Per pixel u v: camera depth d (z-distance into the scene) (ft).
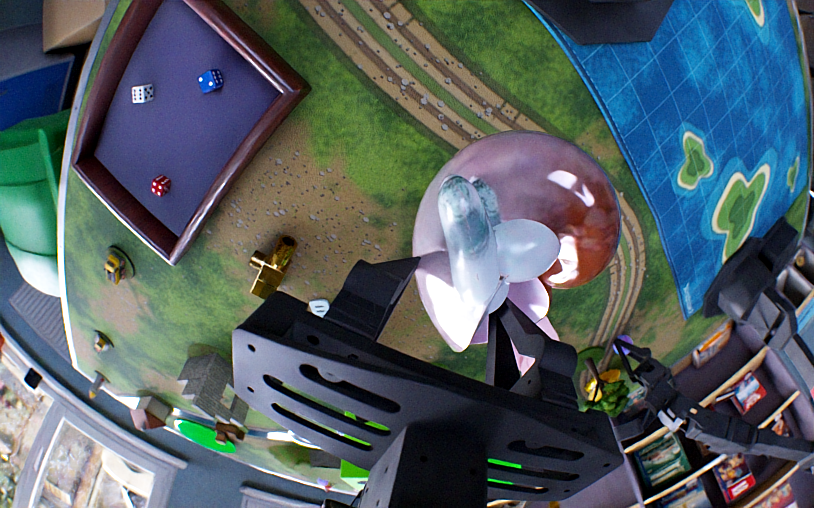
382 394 0.260
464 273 0.493
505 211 0.502
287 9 0.638
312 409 0.292
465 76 0.776
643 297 1.336
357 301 0.366
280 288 1.159
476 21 0.689
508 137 0.506
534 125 0.858
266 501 4.167
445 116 0.838
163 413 1.782
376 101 0.805
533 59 0.747
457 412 0.255
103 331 1.340
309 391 0.278
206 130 0.771
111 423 2.729
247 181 0.907
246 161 0.795
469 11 0.674
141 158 0.784
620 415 5.474
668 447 3.770
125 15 0.447
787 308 0.854
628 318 1.420
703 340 1.757
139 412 1.628
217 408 1.221
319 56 0.722
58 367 2.523
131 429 3.102
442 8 0.669
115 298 1.175
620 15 0.616
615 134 0.856
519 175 0.476
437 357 1.449
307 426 0.312
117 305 1.205
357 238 1.049
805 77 0.579
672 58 0.698
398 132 0.858
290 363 0.266
